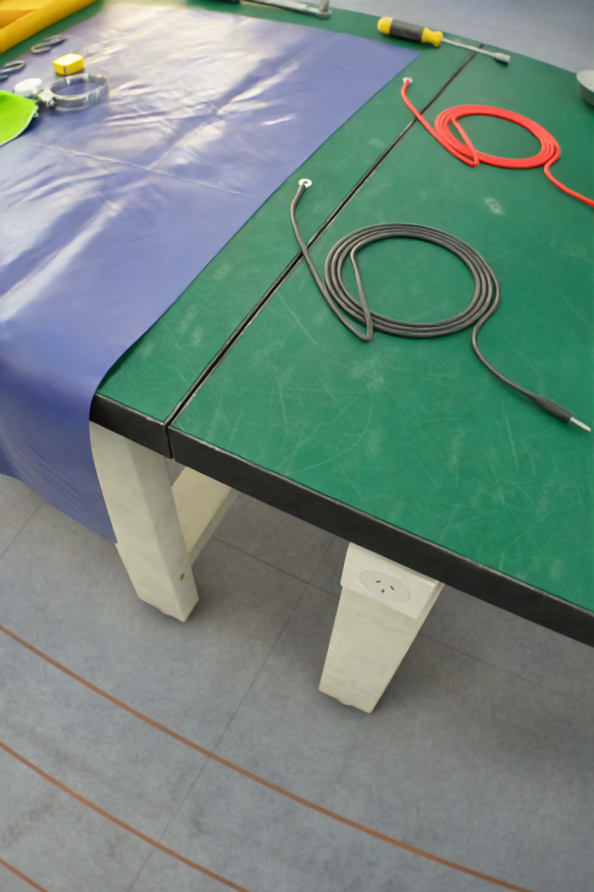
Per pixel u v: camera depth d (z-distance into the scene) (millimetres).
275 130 745
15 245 620
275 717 1145
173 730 1126
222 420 507
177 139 732
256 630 1237
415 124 768
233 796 1062
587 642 451
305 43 908
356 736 1127
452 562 456
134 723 1129
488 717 1143
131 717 1135
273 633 1234
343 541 1343
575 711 1142
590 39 3064
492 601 470
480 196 681
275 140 731
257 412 511
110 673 1180
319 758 1104
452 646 1222
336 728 1135
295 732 1130
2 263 603
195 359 540
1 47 921
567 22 3204
